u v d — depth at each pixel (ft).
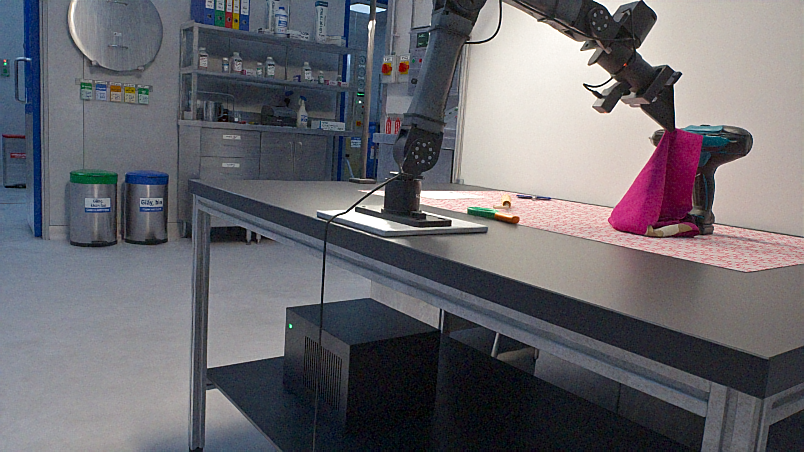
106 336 8.342
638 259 2.860
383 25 35.249
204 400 5.484
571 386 6.190
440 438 4.577
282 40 15.657
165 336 8.501
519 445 4.555
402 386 4.784
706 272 2.657
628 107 5.232
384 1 18.675
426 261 2.665
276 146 15.293
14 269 11.478
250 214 4.198
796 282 2.575
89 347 7.907
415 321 5.112
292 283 11.887
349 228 3.177
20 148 23.023
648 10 3.659
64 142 14.194
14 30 23.360
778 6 4.275
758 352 1.599
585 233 3.591
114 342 8.142
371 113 35.686
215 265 12.934
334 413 4.638
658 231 3.643
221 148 14.480
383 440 4.487
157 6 14.921
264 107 16.406
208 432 5.955
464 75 6.769
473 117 6.764
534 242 3.145
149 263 12.699
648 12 3.659
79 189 13.653
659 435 4.876
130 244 14.453
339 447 4.344
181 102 15.245
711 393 1.714
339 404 4.574
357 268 3.178
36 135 14.157
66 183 14.347
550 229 3.657
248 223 4.315
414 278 2.791
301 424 4.643
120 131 14.861
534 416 5.059
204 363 5.431
